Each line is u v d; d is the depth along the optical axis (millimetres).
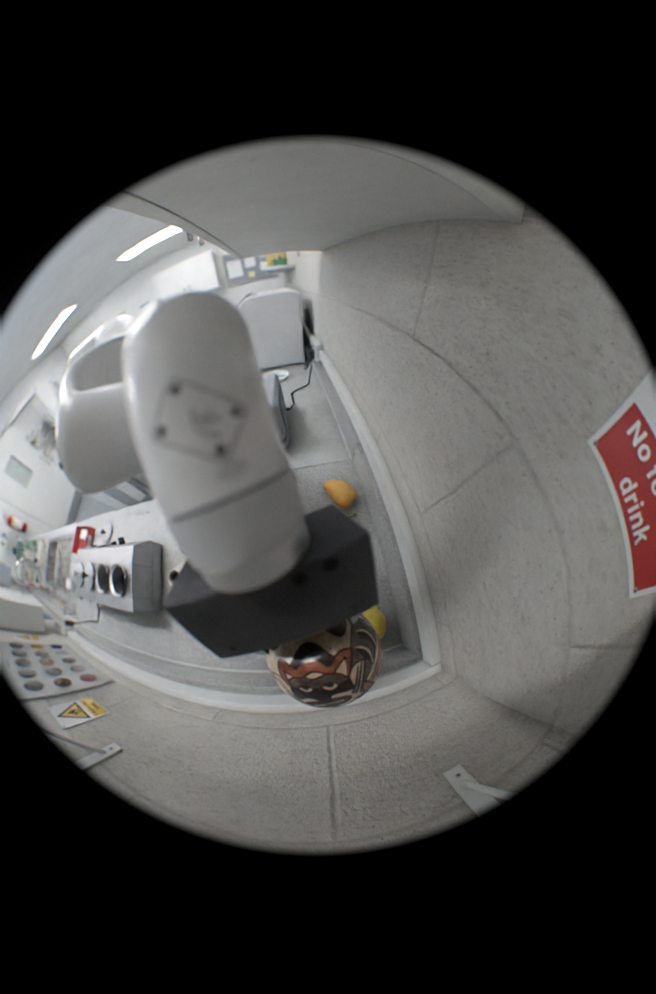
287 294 555
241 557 66
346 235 131
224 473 60
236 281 1370
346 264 237
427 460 266
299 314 669
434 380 197
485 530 164
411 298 153
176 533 63
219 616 81
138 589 338
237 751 76
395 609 426
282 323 701
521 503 111
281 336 771
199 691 208
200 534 60
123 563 342
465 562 200
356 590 103
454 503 218
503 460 127
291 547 83
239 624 86
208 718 141
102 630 312
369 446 443
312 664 123
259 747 93
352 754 77
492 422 130
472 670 138
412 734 86
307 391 828
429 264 83
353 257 197
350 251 188
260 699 216
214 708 178
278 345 819
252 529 67
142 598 341
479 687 108
